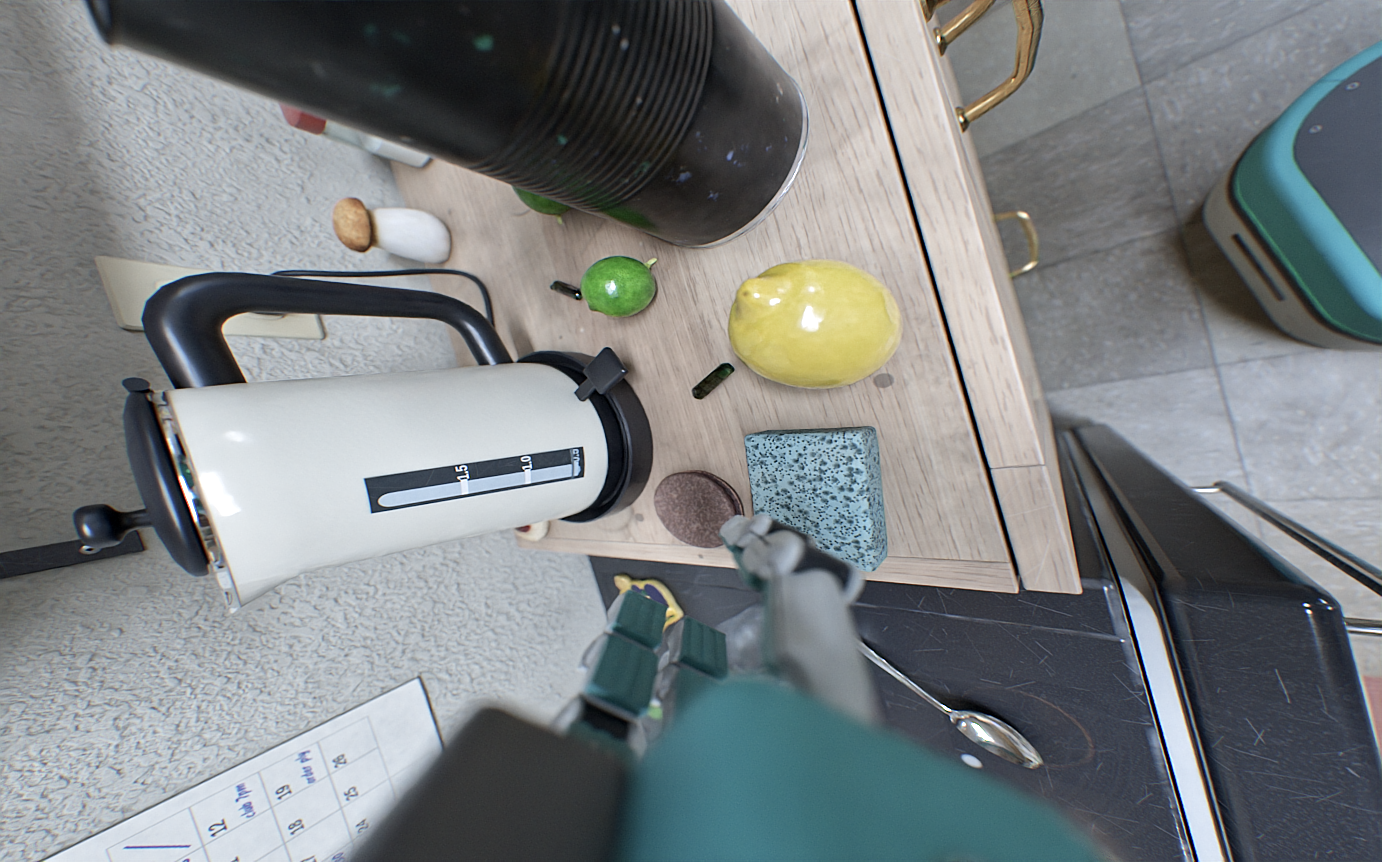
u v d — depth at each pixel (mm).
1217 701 193
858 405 201
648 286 243
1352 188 447
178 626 291
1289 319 591
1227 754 195
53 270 283
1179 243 690
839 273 141
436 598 407
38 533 259
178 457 153
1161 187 688
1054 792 239
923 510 194
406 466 199
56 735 250
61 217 290
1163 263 705
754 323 150
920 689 263
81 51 313
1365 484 631
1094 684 217
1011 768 251
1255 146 505
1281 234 510
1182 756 213
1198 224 674
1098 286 758
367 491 189
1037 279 806
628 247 268
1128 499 319
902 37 162
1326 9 568
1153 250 709
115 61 324
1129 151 701
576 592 517
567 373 288
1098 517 318
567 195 165
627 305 243
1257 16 601
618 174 153
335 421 187
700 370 255
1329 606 169
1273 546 699
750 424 241
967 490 181
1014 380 164
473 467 218
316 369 376
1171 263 700
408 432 202
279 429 174
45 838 241
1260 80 611
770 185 190
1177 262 695
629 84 124
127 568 281
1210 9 623
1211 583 190
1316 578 679
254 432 169
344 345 395
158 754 275
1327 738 175
